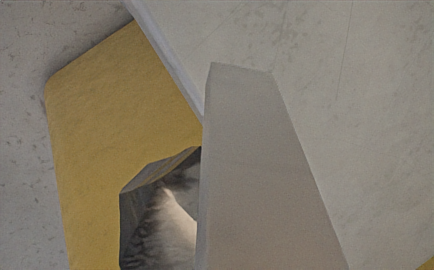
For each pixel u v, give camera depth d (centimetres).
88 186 67.8
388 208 25.8
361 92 21.3
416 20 20.6
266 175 8.8
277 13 18.0
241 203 8.1
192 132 65.7
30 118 107.6
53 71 104.7
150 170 12.5
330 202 23.9
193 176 10.8
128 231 11.4
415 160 24.8
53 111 90.0
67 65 101.1
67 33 102.1
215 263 6.9
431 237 28.6
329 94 20.7
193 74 17.9
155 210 11.0
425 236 28.3
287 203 8.3
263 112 10.6
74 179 70.6
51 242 124.6
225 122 10.0
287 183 8.8
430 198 26.8
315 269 7.2
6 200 114.6
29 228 120.4
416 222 27.3
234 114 10.3
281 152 9.5
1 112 104.7
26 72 102.7
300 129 21.0
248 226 7.7
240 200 8.1
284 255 7.3
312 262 7.3
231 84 11.3
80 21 102.0
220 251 7.1
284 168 9.1
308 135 21.4
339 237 25.4
